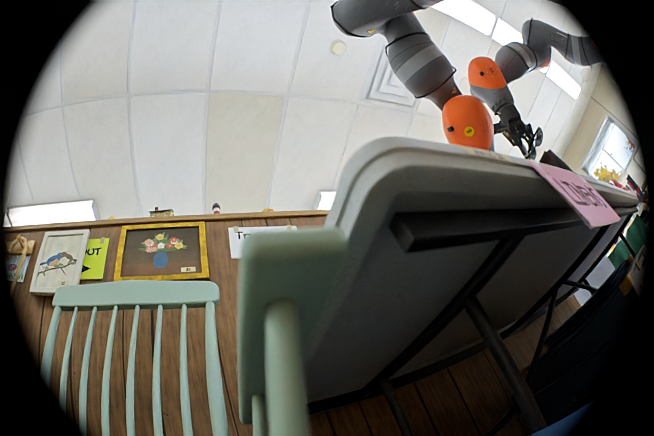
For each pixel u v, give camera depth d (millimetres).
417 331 576
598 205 321
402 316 480
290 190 2880
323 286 182
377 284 369
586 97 3268
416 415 777
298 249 156
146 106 1846
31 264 735
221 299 937
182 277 913
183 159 2270
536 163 333
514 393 306
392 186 230
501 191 289
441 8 1883
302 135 2503
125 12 1282
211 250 1073
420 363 853
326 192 3006
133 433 344
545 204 397
